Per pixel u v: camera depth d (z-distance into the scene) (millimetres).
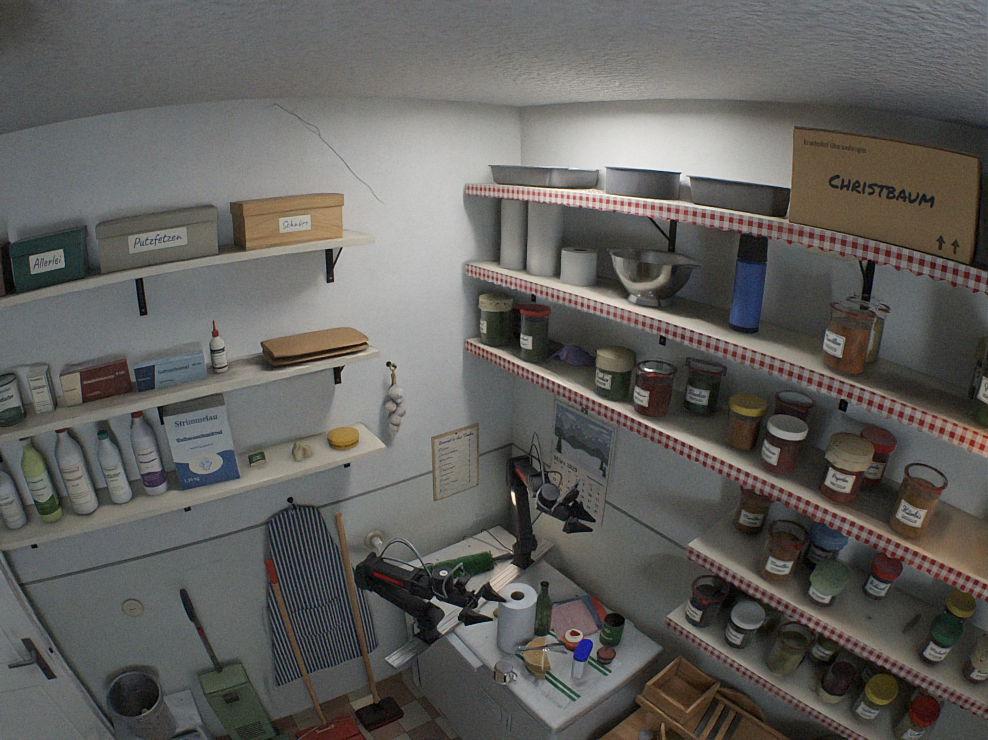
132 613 1472
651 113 1450
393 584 1654
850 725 914
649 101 1443
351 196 1620
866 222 827
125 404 1194
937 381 907
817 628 1003
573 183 1568
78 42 478
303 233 1392
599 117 1611
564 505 1754
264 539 1752
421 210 1780
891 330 1016
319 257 1617
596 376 1526
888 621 935
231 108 1311
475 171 1858
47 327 1149
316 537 1840
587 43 812
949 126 778
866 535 897
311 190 1537
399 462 2020
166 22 514
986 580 657
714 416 1414
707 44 712
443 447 2119
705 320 1287
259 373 1422
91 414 1128
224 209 1394
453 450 2154
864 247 832
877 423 1076
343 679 2160
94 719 1267
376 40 799
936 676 731
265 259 1514
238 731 1667
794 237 953
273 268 1538
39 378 1071
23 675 1070
